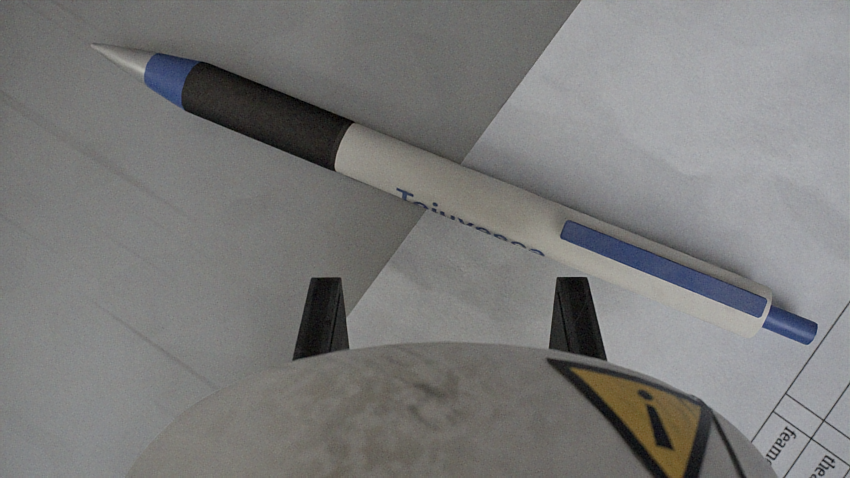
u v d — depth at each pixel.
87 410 0.143
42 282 0.147
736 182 0.139
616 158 0.141
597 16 0.145
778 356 0.135
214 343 0.143
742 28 0.142
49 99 0.151
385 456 0.060
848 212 0.137
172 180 0.147
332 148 0.135
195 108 0.140
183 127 0.148
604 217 0.140
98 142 0.149
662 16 0.144
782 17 0.142
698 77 0.142
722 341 0.136
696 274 0.125
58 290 0.146
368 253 0.143
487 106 0.145
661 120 0.142
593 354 0.090
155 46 0.151
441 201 0.134
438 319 0.140
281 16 0.150
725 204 0.139
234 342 0.143
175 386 0.143
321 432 0.063
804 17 0.142
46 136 0.150
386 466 0.059
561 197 0.141
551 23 0.146
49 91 0.151
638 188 0.140
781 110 0.140
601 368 0.072
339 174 0.145
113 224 0.147
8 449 0.143
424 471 0.059
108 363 0.144
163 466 0.069
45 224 0.148
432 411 0.064
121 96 0.150
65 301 0.146
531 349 0.074
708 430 0.069
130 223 0.147
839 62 0.140
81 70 0.151
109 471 0.142
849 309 0.135
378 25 0.148
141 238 0.146
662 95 0.142
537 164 0.142
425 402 0.065
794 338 0.129
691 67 0.142
